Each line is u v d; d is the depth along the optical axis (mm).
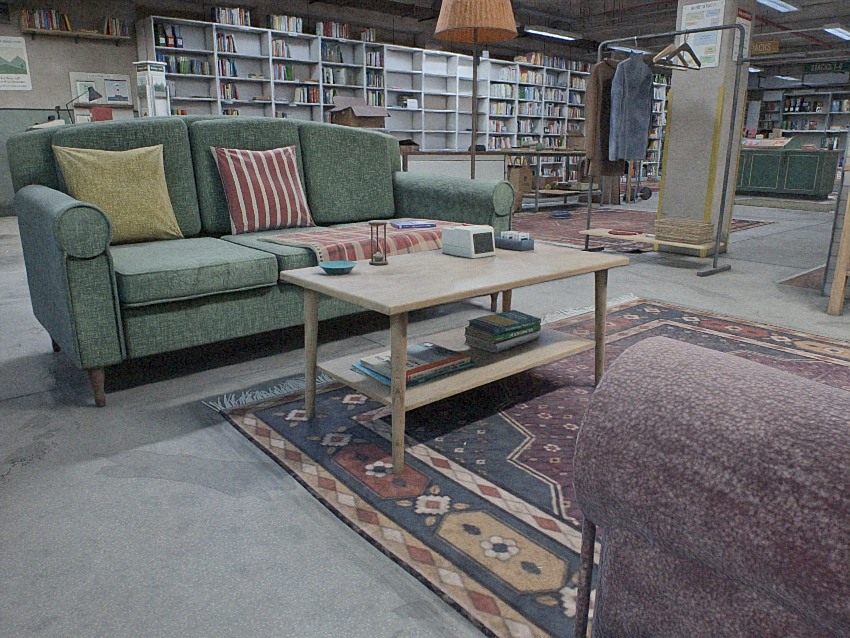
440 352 1780
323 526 1279
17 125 7152
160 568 1143
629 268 4054
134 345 1883
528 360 1793
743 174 10710
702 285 3557
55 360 2270
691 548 378
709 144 4278
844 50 12423
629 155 4289
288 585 1103
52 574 1119
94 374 1817
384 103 9810
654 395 405
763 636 356
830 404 357
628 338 2543
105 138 2313
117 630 989
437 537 1238
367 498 1377
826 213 7819
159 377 2107
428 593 1085
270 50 8387
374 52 9592
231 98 8225
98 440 1647
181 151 2505
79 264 1712
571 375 2128
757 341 2506
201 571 1137
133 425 1739
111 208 2210
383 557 1182
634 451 399
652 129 15318
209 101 8262
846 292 3233
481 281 1552
